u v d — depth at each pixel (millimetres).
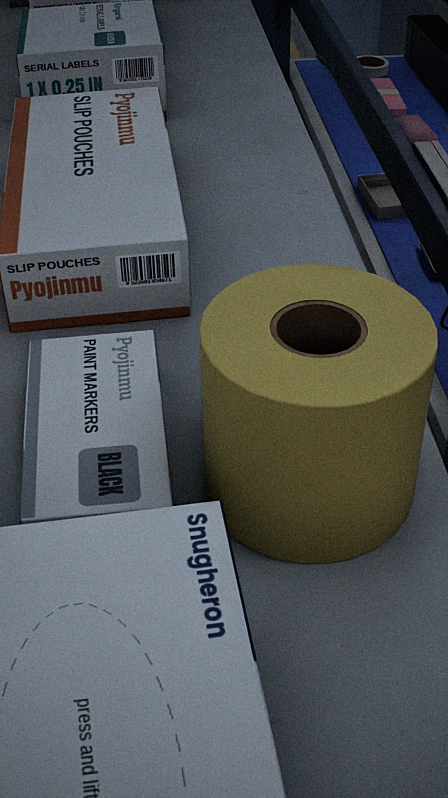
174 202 628
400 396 415
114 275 603
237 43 1020
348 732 402
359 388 413
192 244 701
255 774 299
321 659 431
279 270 484
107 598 353
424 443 538
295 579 466
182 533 377
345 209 1964
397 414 422
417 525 492
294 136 838
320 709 411
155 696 321
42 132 716
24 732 311
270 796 293
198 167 795
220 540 375
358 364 426
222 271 673
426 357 429
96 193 639
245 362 428
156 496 466
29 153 689
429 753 393
